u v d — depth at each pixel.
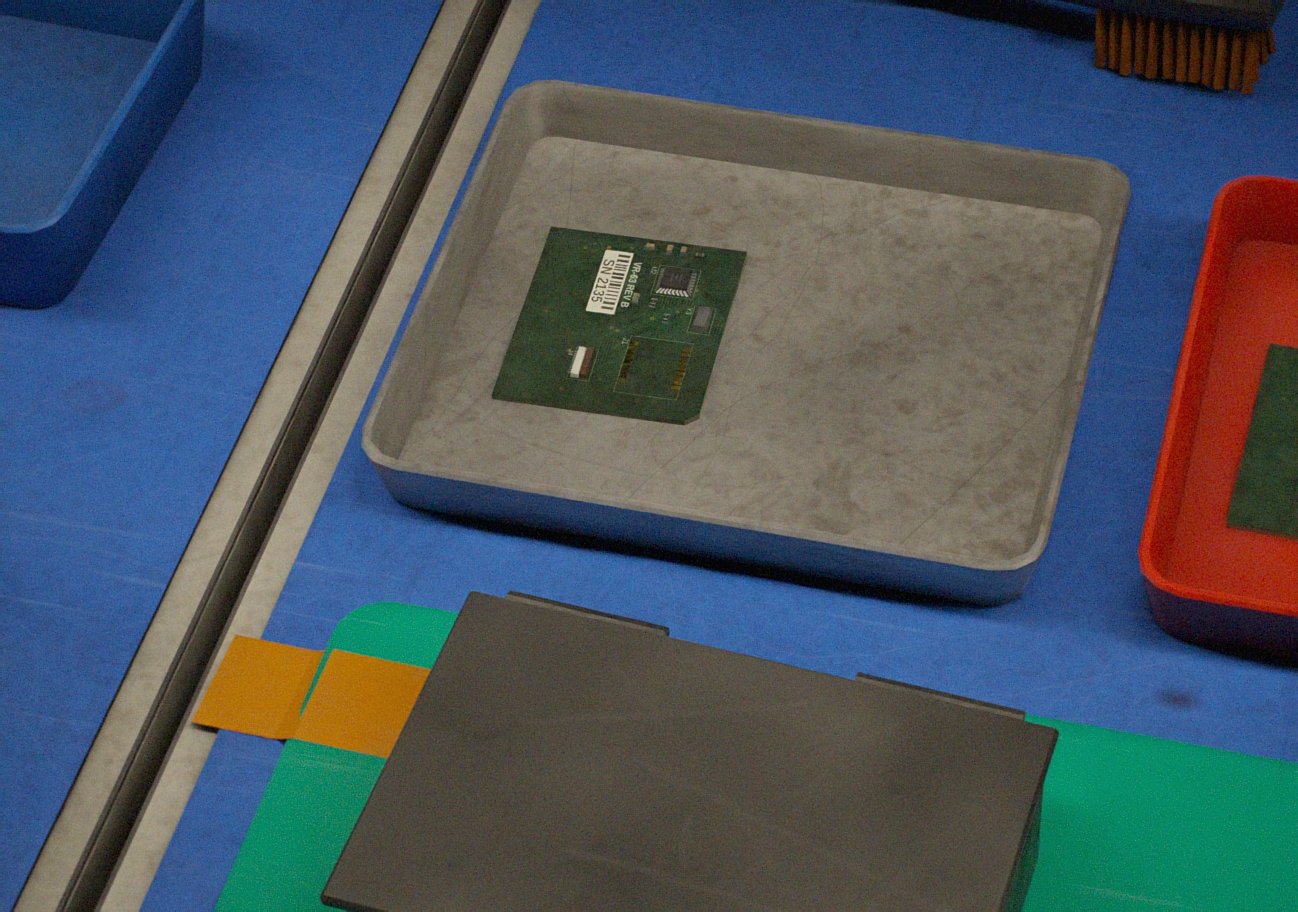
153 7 0.901
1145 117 0.883
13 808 0.735
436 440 0.803
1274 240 0.843
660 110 0.866
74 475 0.804
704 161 0.870
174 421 0.815
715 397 0.810
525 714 0.708
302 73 0.904
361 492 0.797
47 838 0.731
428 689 0.713
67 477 0.803
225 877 0.721
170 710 0.765
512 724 0.706
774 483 0.790
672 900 0.674
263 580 0.782
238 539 0.793
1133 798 0.727
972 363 0.816
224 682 0.758
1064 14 0.913
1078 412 0.810
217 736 0.748
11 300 0.842
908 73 0.898
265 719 0.750
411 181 0.886
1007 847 0.681
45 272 0.833
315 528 0.790
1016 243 0.845
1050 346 0.820
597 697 0.710
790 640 0.762
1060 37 0.906
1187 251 0.847
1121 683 0.751
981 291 0.834
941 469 0.792
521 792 0.693
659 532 0.774
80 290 0.848
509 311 0.833
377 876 0.680
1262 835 0.719
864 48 0.906
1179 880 0.711
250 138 0.886
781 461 0.795
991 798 0.689
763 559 0.773
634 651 0.719
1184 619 0.750
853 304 0.832
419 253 0.857
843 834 0.684
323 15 0.921
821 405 0.808
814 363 0.818
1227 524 0.776
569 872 0.679
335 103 0.895
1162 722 0.743
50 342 0.835
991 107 0.887
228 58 0.909
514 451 0.800
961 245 0.845
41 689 0.758
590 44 0.910
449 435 0.804
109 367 0.829
